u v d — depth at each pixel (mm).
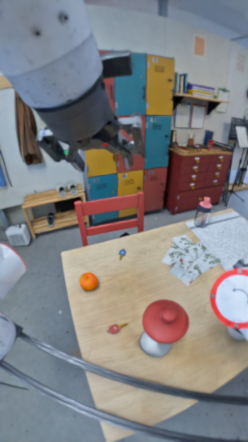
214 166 2006
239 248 711
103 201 914
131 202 963
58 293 1359
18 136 1381
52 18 64
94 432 615
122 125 192
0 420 598
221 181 2204
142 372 371
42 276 1495
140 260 689
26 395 740
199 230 822
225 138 2360
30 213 1962
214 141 2193
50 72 93
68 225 1956
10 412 646
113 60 155
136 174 1827
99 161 1610
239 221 875
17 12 53
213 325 459
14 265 414
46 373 863
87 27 84
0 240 1887
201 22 1501
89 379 357
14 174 1688
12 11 51
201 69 1646
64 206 2270
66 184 1978
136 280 613
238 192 2810
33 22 61
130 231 1997
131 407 303
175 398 313
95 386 343
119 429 263
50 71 93
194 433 582
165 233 817
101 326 478
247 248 708
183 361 385
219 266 644
